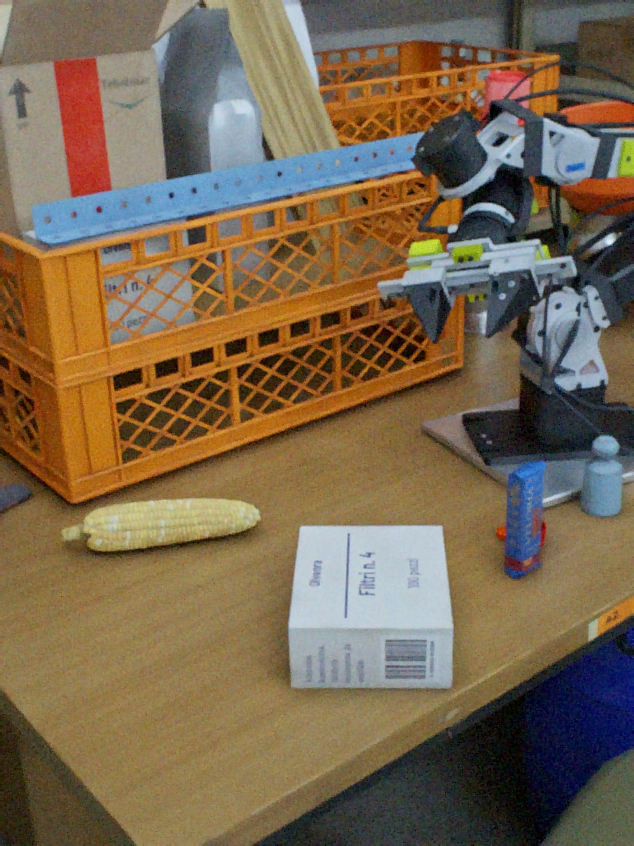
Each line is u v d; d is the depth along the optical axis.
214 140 1.340
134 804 0.833
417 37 2.508
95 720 0.921
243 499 1.254
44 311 1.160
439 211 1.447
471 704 0.956
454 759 1.931
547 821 1.668
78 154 1.225
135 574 1.120
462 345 1.547
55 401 1.191
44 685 0.964
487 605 1.053
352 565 1.007
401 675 0.940
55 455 1.246
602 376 1.287
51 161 1.209
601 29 2.478
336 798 0.914
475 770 1.905
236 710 0.927
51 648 1.012
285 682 0.958
